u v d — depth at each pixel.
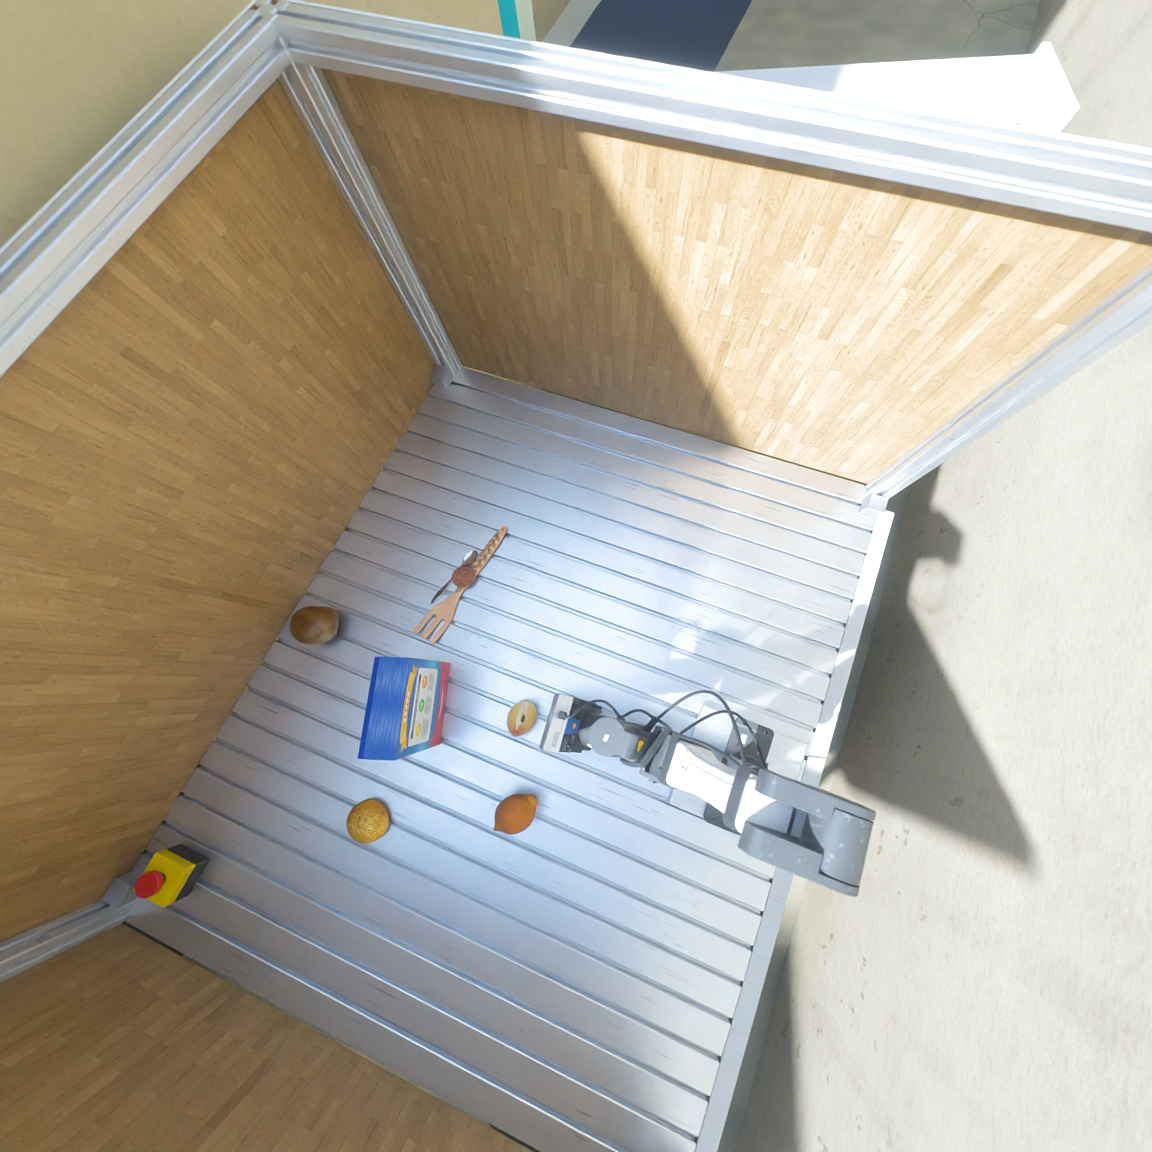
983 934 0.891
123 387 0.603
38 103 0.504
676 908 0.851
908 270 0.608
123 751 0.799
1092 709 0.859
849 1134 1.003
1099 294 0.556
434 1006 0.826
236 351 0.718
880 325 0.695
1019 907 0.847
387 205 0.819
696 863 0.871
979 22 2.785
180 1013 0.766
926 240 0.568
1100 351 0.578
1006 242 0.541
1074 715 0.888
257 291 0.713
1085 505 1.053
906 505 1.904
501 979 0.832
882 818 1.298
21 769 0.663
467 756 0.945
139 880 0.837
